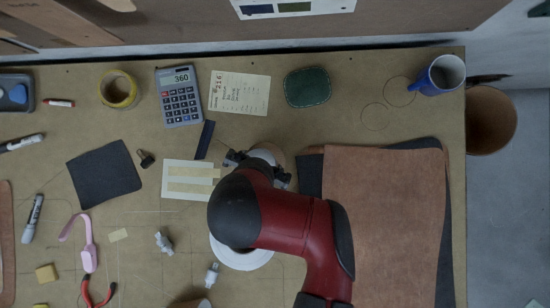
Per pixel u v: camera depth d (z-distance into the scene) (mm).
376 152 823
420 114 823
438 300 826
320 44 847
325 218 446
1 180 903
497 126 1426
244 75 849
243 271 865
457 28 741
